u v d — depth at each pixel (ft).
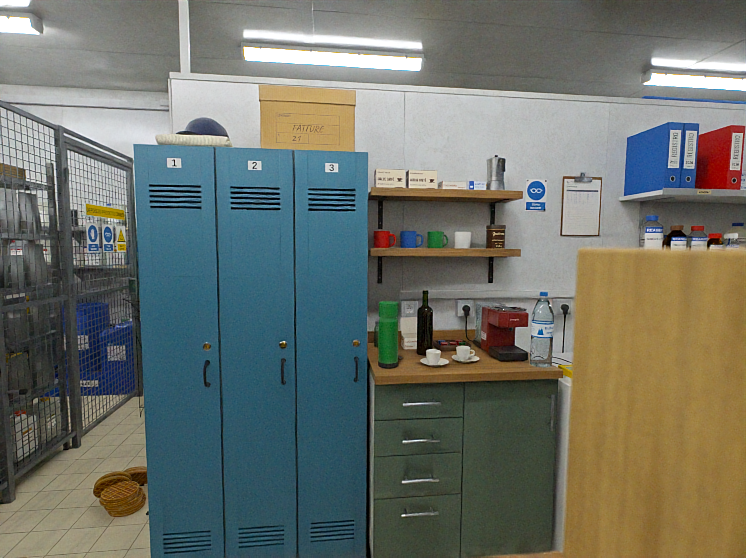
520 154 7.159
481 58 11.367
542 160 7.217
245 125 6.567
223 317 5.366
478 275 7.254
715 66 11.758
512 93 7.036
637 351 1.020
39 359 8.652
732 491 0.783
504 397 5.591
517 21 9.495
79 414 9.518
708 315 0.830
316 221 5.407
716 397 0.814
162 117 14.348
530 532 5.816
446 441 5.543
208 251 5.273
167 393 5.362
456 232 6.714
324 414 5.641
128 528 6.802
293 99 5.457
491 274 7.254
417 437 5.488
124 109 14.179
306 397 5.591
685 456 0.885
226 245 5.293
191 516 5.539
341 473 5.745
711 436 0.825
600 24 9.596
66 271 9.110
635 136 7.124
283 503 5.680
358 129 6.787
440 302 7.211
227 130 6.541
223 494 5.625
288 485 5.666
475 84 13.184
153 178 5.119
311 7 8.969
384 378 5.260
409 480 5.388
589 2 8.740
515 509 5.756
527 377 5.501
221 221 5.261
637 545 1.022
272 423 5.564
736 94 13.873
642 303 1.003
